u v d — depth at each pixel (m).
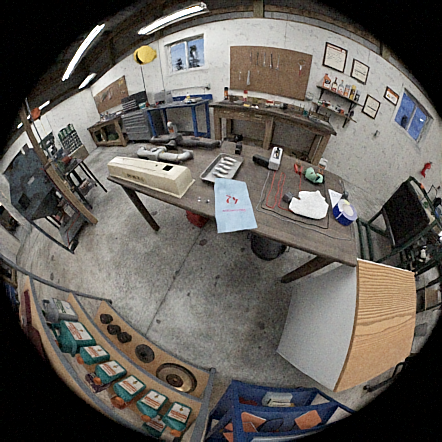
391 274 0.351
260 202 0.589
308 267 0.706
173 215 1.523
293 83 1.234
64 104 1.210
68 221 1.258
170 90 1.756
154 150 0.756
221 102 1.482
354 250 0.443
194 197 0.604
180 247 1.302
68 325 0.252
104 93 1.929
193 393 0.430
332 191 0.652
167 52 1.194
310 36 0.488
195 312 0.958
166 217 1.506
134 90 1.935
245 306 0.996
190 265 1.201
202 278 1.136
